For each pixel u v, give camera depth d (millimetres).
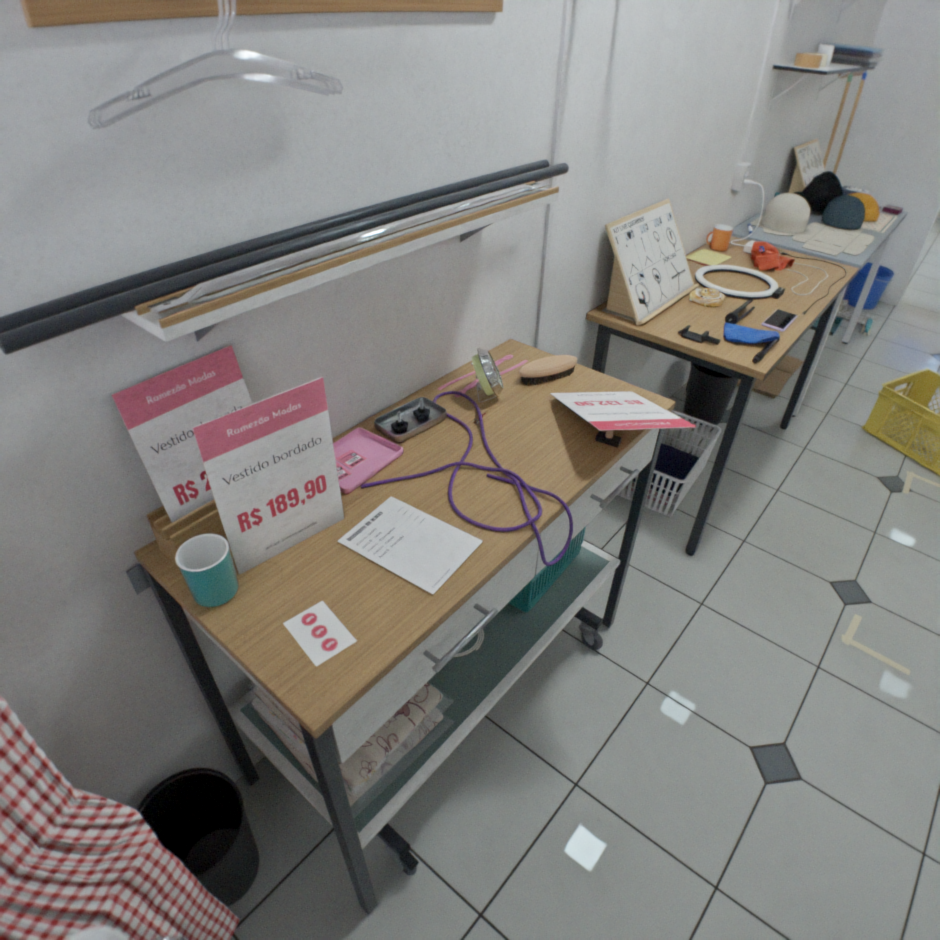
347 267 941
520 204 1210
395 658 896
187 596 977
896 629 1984
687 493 2530
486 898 1374
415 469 1246
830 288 2242
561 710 1758
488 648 1558
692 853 1450
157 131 805
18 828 552
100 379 888
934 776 1587
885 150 3796
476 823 1508
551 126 1464
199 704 1347
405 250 1021
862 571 2191
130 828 709
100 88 730
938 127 3554
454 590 998
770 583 2145
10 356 780
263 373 1118
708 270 2312
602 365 2114
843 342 3673
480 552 1066
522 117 1369
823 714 1743
